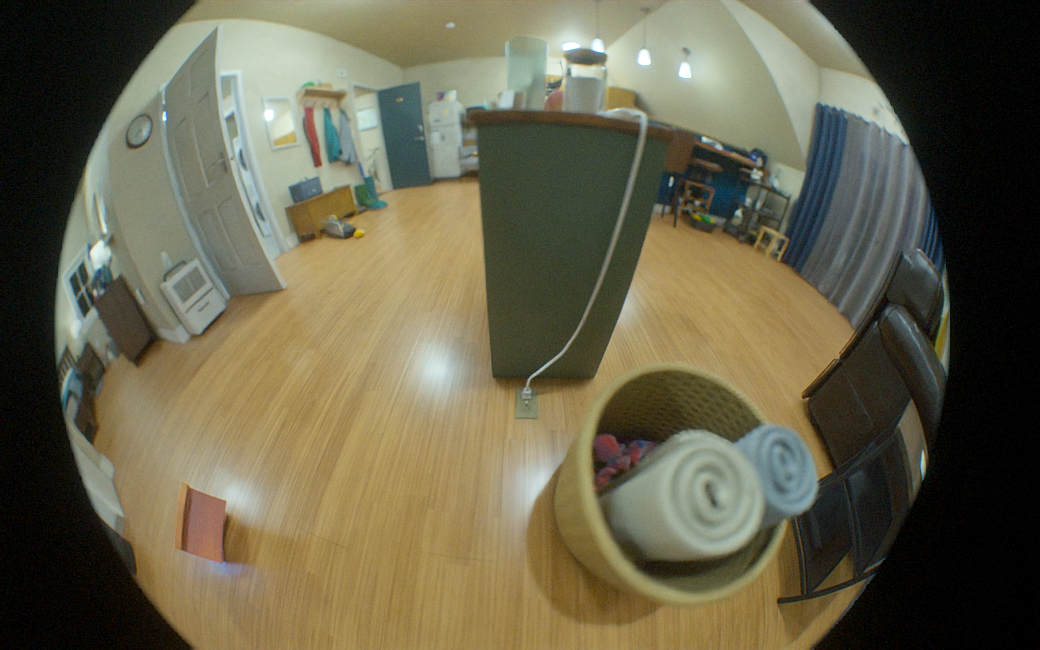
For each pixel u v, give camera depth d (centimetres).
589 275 54.3
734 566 16.9
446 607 33.0
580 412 72.1
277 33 74.5
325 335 101.4
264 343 97.1
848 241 85.6
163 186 53.5
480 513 50.8
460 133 428.3
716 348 89.5
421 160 391.6
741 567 15.3
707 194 252.0
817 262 134.9
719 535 13.9
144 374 66.8
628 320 105.5
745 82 109.5
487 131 35.3
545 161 38.4
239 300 134.4
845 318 103.7
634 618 27.4
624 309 111.9
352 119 261.8
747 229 212.0
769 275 153.0
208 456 48.1
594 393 77.2
